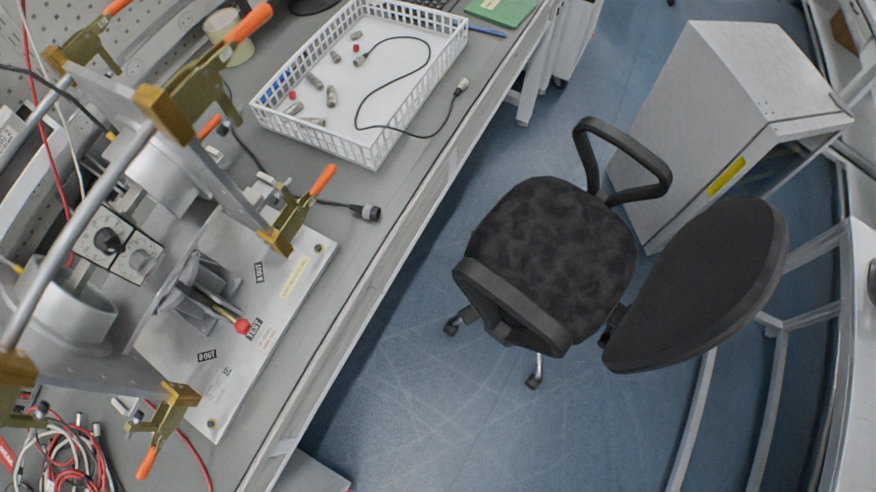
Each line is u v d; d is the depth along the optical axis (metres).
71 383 0.276
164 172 0.397
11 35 0.454
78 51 0.352
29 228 0.664
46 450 0.513
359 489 1.243
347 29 0.898
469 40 0.886
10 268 0.354
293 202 0.536
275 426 0.570
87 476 0.466
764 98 0.824
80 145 0.693
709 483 1.188
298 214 0.553
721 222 0.719
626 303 1.488
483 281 0.792
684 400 1.326
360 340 1.457
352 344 0.809
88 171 0.724
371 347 1.446
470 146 0.995
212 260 0.646
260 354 0.593
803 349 1.364
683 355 0.590
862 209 1.435
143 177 0.379
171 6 0.780
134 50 0.718
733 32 0.935
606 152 1.773
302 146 0.769
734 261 0.595
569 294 1.016
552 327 0.753
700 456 1.234
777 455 1.197
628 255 1.051
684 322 0.605
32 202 0.622
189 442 0.547
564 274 1.039
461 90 0.804
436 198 0.918
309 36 0.912
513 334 0.973
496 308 0.966
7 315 0.264
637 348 0.693
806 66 0.897
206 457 0.538
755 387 1.320
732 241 0.639
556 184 1.143
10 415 0.216
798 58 0.910
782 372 1.208
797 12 2.468
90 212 0.268
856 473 0.489
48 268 0.243
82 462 0.517
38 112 0.325
